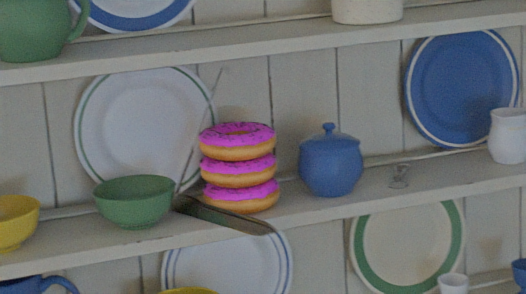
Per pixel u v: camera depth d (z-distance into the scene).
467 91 1.525
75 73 1.134
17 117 1.303
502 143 1.418
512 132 1.414
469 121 1.528
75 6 1.263
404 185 1.364
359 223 1.499
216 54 1.189
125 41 1.256
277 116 1.435
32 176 1.327
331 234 1.511
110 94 1.325
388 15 1.279
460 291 1.447
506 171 1.402
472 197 1.588
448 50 1.506
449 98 1.515
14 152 1.312
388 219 1.532
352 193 1.342
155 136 1.362
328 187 1.314
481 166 1.431
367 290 1.556
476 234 1.607
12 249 1.197
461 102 1.523
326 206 1.296
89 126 1.316
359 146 1.327
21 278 1.267
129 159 1.352
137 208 1.210
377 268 1.523
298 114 1.446
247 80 1.406
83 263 1.188
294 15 1.358
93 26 1.312
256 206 1.271
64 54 1.184
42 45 1.133
